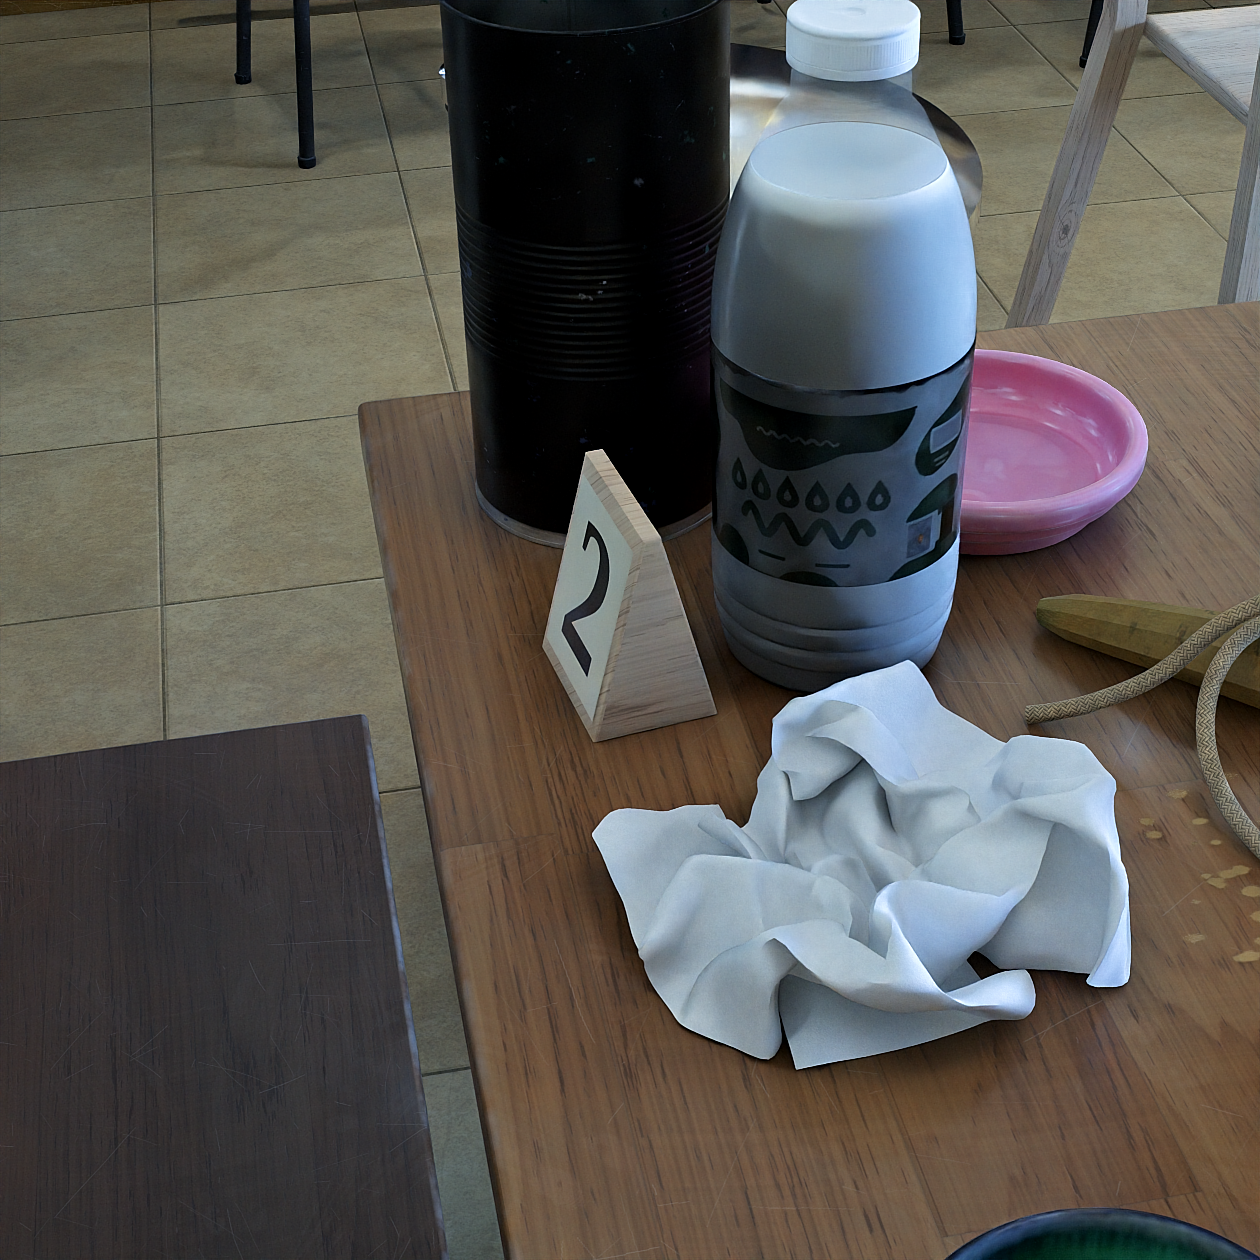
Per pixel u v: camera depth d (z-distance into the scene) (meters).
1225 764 0.689
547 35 0.686
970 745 0.697
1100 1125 0.567
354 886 1.098
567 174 0.714
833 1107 0.575
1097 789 0.601
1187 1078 0.580
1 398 2.446
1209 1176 0.552
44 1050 1.009
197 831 1.137
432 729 0.715
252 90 3.212
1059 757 0.640
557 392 0.764
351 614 2.073
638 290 0.742
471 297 0.772
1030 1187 0.551
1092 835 0.589
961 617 0.760
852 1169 0.557
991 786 0.664
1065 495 0.768
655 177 0.720
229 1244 0.914
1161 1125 0.567
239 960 1.056
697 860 0.607
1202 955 0.618
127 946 1.066
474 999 0.612
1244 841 0.652
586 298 0.740
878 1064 0.587
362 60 3.303
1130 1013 0.600
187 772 1.178
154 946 1.066
